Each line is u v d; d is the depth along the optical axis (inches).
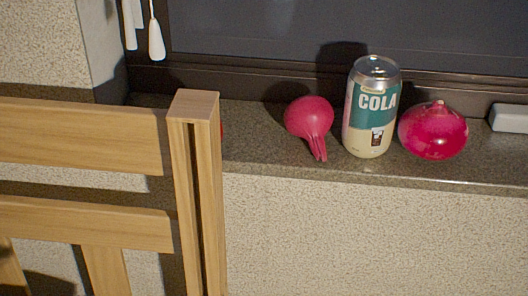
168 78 32.59
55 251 36.45
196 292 30.01
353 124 27.67
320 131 28.61
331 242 33.07
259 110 32.09
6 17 26.08
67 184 32.45
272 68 31.66
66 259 36.79
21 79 28.18
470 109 31.69
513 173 28.25
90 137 25.84
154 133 25.29
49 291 39.23
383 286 35.03
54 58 27.19
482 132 30.89
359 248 33.13
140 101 32.55
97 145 26.10
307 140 28.99
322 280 35.31
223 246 29.75
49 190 32.92
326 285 35.56
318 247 33.46
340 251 33.47
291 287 36.06
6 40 26.85
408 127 27.67
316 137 28.57
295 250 33.84
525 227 30.68
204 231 26.97
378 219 31.50
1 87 28.62
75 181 32.23
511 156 29.30
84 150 26.38
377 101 26.38
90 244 30.58
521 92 30.77
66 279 38.15
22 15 25.92
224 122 31.12
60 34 26.35
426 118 27.40
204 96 24.15
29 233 30.56
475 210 30.31
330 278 35.14
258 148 29.39
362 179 28.27
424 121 27.33
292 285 35.92
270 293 36.68
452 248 32.29
